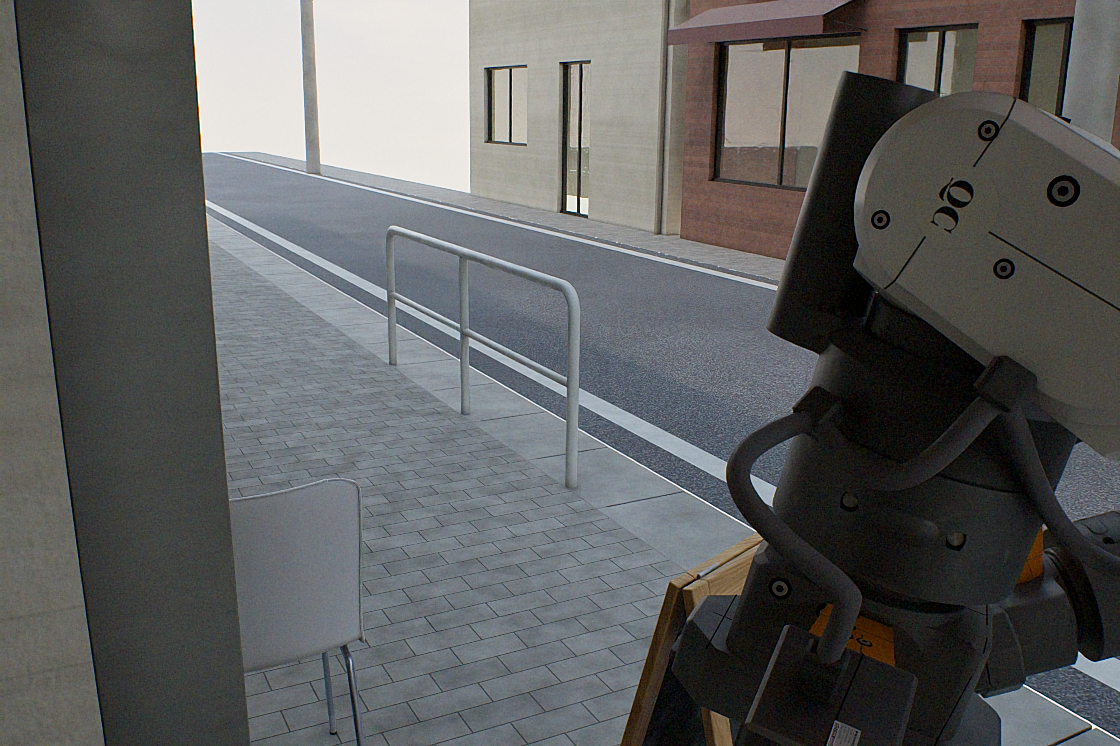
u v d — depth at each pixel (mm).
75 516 603
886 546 314
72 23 539
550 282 3937
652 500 3888
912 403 303
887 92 325
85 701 201
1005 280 270
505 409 5034
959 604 317
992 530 309
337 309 7446
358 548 1883
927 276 283
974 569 313
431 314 5185
